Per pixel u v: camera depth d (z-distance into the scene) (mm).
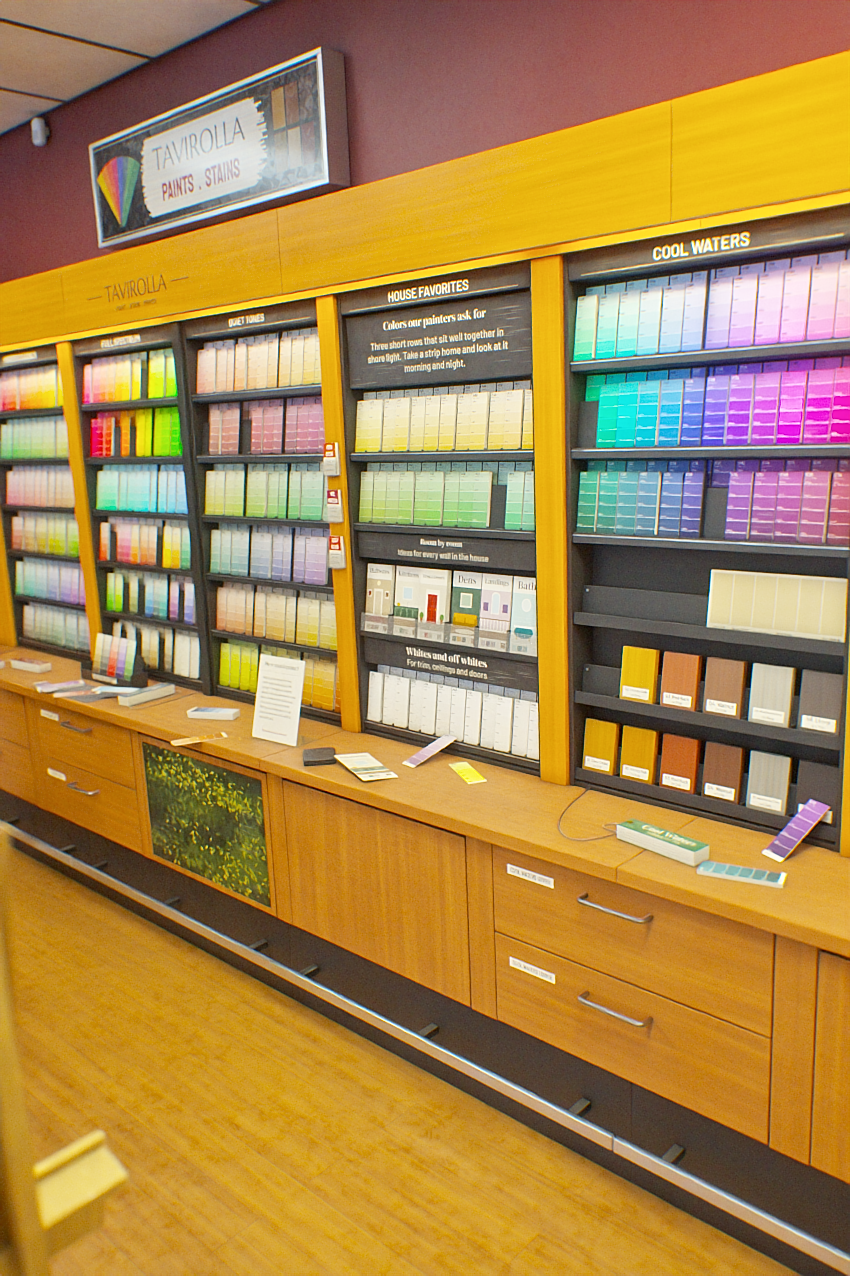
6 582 4591
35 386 4185
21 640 4639
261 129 3124
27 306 3764
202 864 3291
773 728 2201
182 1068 2811
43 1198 1154
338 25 2950
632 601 2433
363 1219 2248
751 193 1878
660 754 2506
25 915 3758
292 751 2972
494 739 2789
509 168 2227
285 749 2995
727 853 2161
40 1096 2718
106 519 4048
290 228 2732
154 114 3610
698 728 2420
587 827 2330
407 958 2673
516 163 2212
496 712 2769
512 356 2507
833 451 2007
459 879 2486
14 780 4183
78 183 4017
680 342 2210
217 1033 2968
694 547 2250
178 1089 2722
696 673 2334
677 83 2295
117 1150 2499
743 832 2265
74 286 3519
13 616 4631
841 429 2002
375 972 2826
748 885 2012
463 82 2689
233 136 3217
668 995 2119
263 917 3160
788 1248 2065
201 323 3306
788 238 1989
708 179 1928
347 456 2947
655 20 2304
